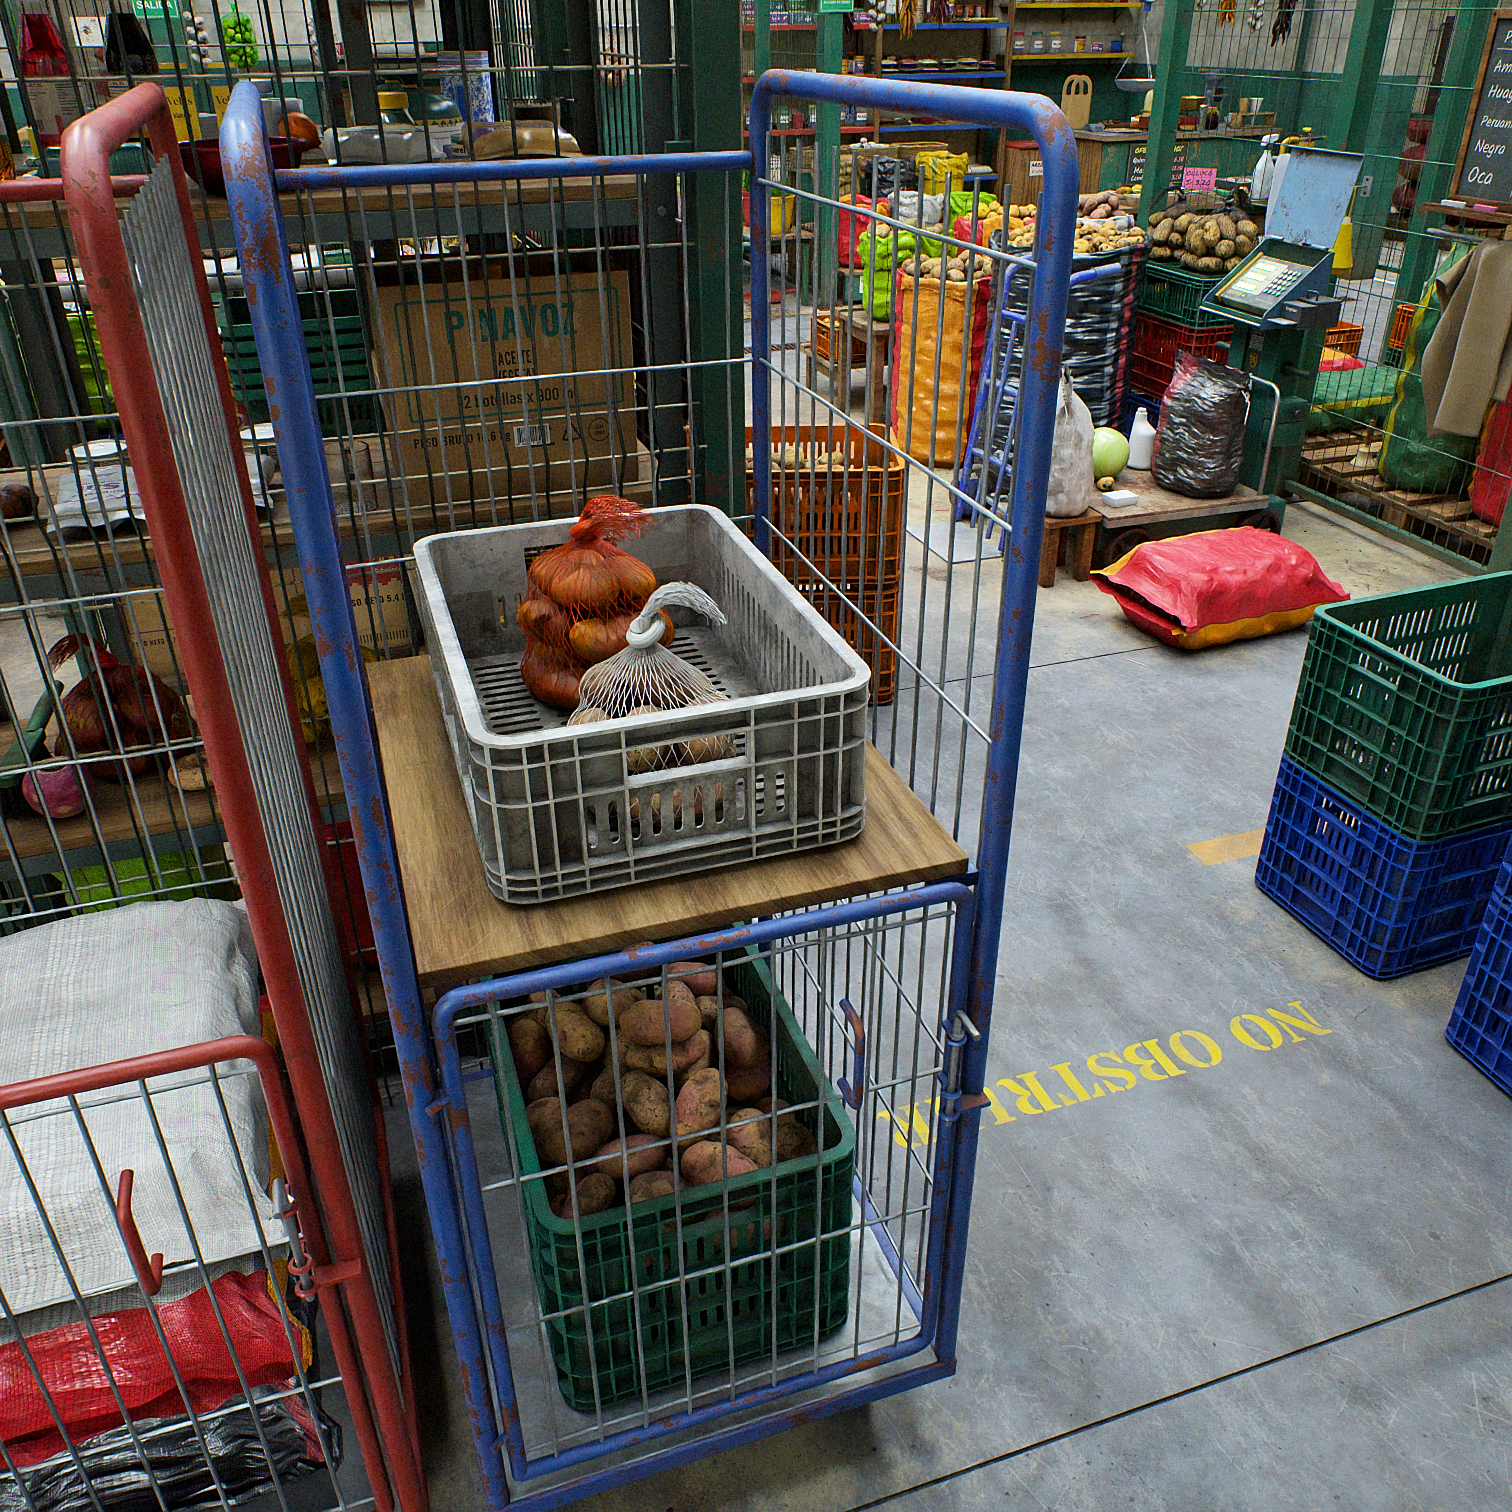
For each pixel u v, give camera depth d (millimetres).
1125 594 3800
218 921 1513
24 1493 1160
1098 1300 1791
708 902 1137
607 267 1592
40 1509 1288
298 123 2861
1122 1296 1797
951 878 1199
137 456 777
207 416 1181
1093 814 2876
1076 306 4291
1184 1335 1743
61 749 1897
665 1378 1481
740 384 1709
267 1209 1217
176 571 814
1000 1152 2025
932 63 9378
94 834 1723
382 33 8513
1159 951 2455
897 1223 1908
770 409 1566
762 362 1540
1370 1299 1789
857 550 3127
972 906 1190
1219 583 3486
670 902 1137
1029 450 980
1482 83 3626
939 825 1241
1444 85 5359
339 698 890
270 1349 1265
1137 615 3690
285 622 3258
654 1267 1403
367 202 1527
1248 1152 2021
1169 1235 1885
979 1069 1296
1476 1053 2170
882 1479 1575
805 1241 1362
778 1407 1478
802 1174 1406
